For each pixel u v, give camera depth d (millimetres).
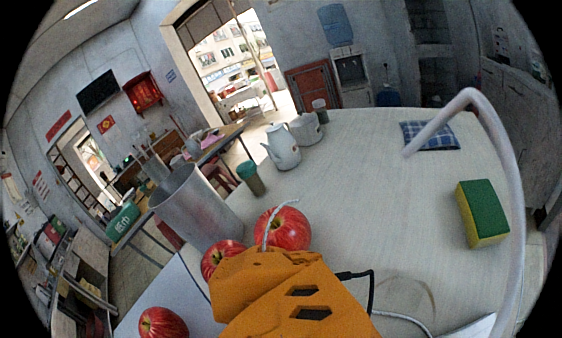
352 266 180
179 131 2612
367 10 1062
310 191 315
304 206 292
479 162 173
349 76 1417
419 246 155
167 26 1599
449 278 104
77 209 1236
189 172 269
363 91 1361
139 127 2046
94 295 639
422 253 147
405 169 257
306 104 1793
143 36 1543
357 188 274
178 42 1858
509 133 348
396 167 270
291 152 372
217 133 1019
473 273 85
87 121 1302
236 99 3397
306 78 1638
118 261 1507
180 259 288
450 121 286
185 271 259
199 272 250
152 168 600
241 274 71
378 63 1417
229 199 395
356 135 402
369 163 308
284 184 361
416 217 186
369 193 255
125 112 1809
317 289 54
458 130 253
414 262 144
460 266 104
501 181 121
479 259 90
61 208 967
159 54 1775
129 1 888
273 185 373
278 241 177
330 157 373
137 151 2077
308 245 198
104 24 881
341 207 259
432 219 170
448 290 95
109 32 1093
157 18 1352
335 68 1309
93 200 2670
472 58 824
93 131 1421
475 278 79
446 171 207
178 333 127
